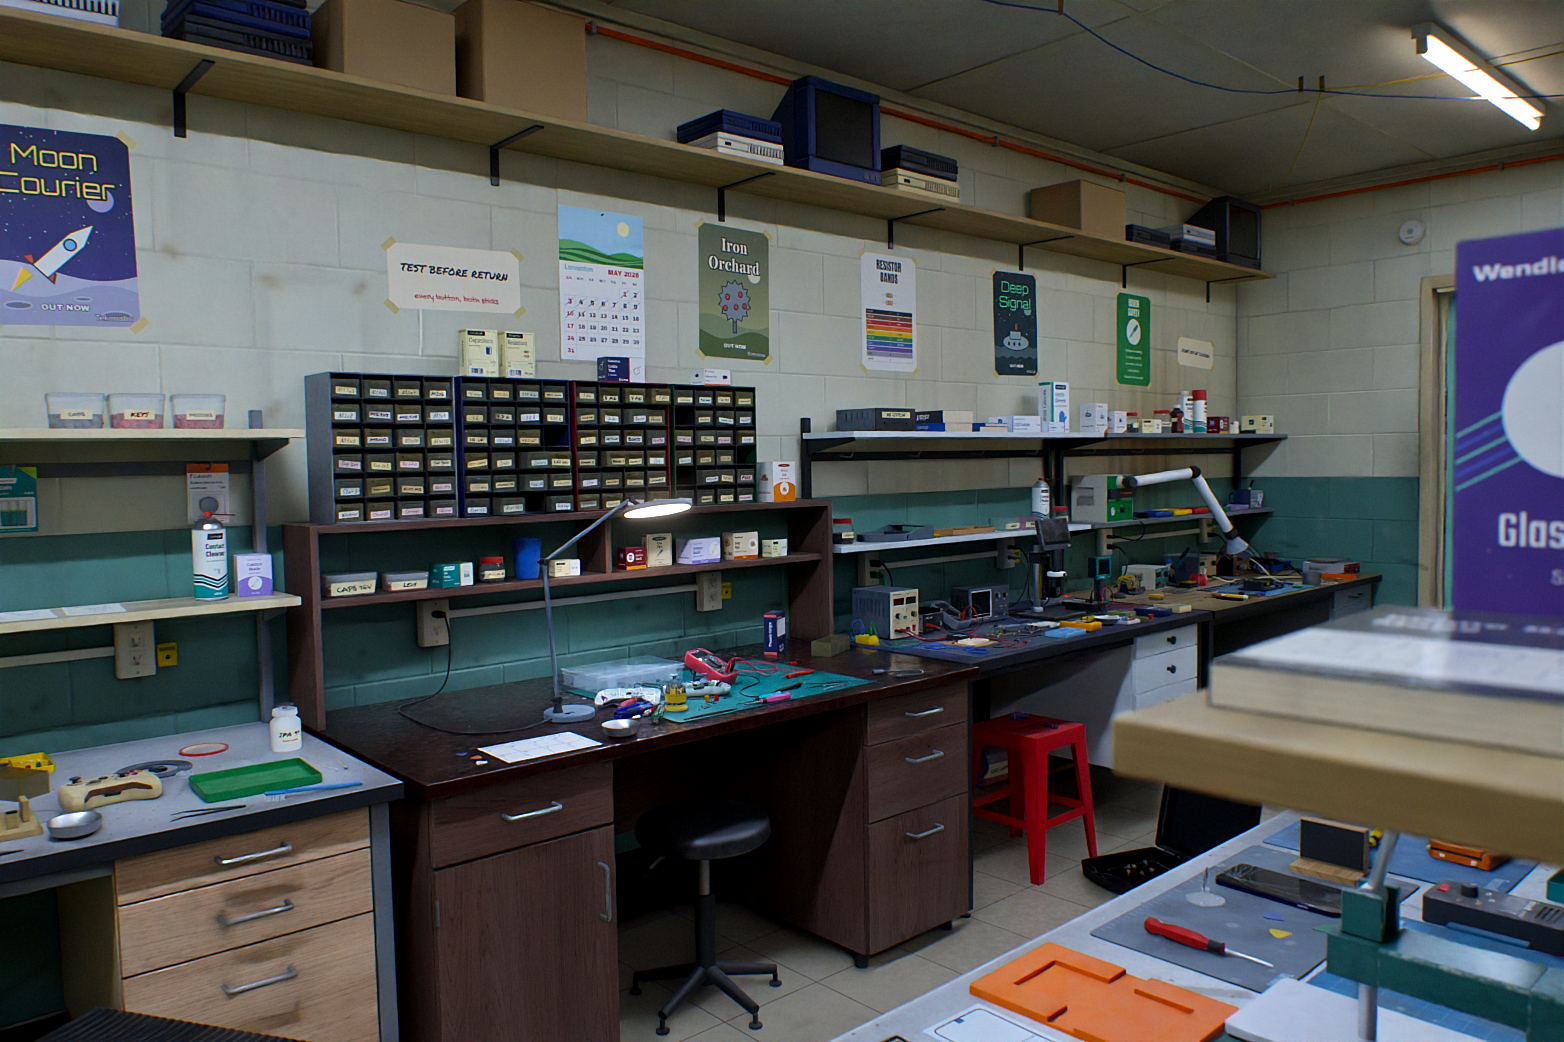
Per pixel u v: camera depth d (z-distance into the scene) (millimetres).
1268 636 5060
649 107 3213
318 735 2433
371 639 2717
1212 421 5123
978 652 3247
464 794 2096
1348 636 390
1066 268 4602
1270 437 5295
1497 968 798
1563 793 253
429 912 2084
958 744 3060
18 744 2233
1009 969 1126
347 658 2680
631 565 3074
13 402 2212
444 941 2076
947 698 3023
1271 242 5437
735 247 3436
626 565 3063
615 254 3147
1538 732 286
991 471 4306
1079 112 4137
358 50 2404
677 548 3246
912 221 3911
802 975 2865
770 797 3115
